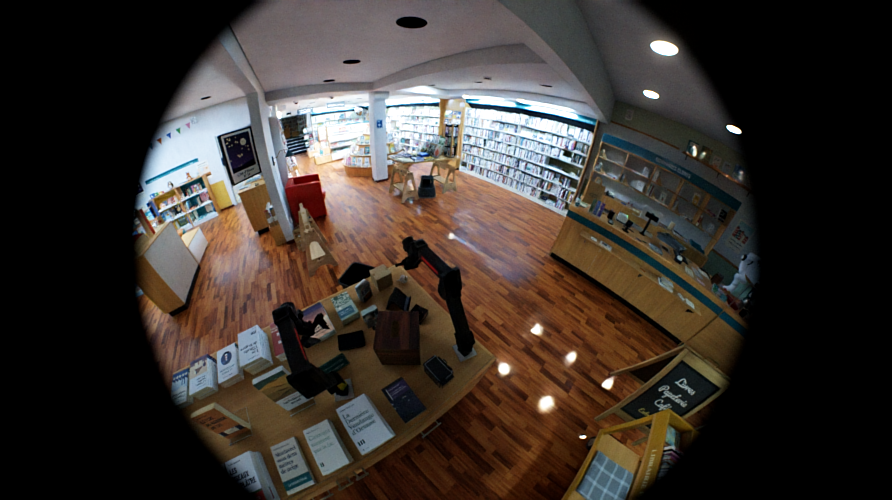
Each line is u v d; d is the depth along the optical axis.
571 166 3.768
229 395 0.467
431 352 0.892
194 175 2.458
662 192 2.399
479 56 1.358
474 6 0.464
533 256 2.862
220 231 2.711
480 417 1.195
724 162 1.243
